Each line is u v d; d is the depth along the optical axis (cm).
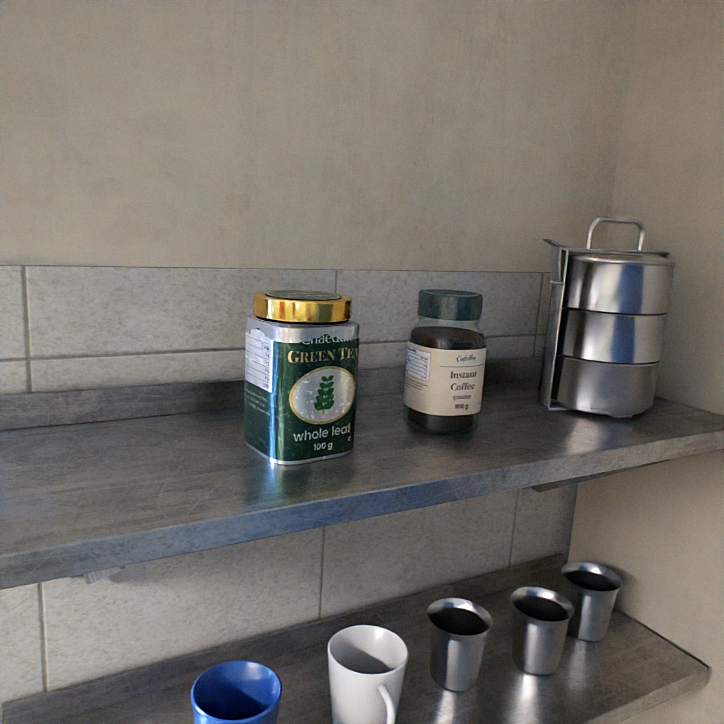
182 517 42.9
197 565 70.0
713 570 79.7
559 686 74.2
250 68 62.4
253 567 73.4
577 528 98.0
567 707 71.0
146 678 69.1
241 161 63.9
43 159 55.8
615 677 76.2
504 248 82.0
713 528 79.4
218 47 60.6
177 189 61.6
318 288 69.9
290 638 77.1
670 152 81.4
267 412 53.0
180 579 69.4
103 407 61.1
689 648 83.1
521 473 56.1
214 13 59.8
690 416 74.1
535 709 70.4
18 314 56.6
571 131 83.2
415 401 63.2
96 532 40.3
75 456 52.4
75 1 54.4
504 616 87.0
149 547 41.3
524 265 84.2
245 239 65.7
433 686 73.1
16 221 55.8
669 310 82.8
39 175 55.9
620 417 71.9
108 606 66.2
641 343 69.0
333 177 68.9
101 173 58.1
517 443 61.5
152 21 57.5
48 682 64.9
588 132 84.6
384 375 75.5
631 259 67.3
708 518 79.9
